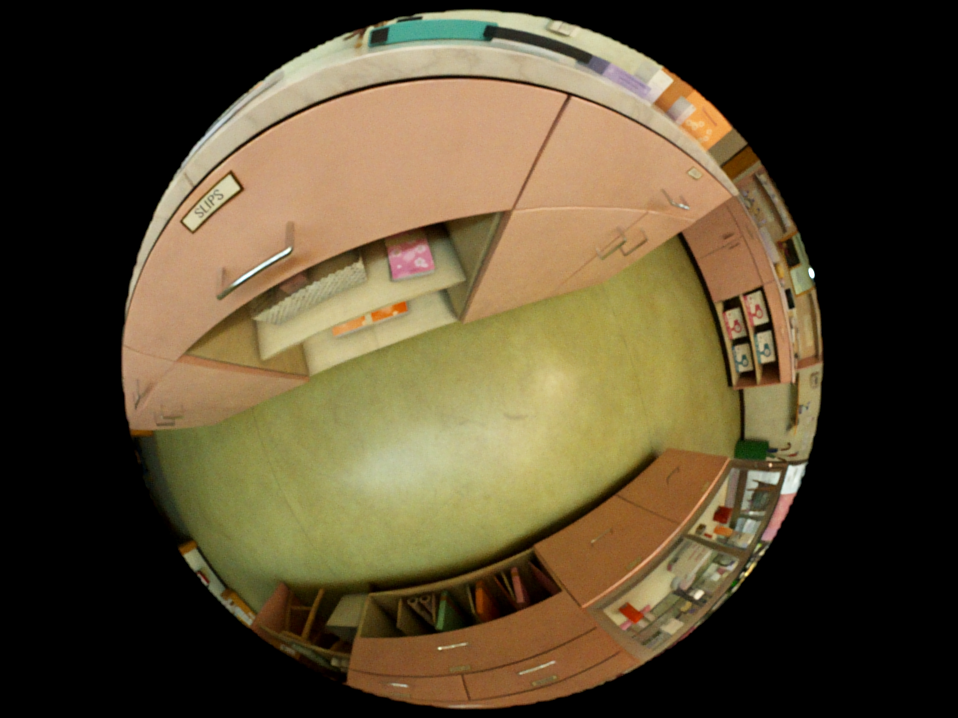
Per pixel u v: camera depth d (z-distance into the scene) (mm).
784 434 601
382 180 159
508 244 374
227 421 705
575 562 586
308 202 139
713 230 957
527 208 285
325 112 67
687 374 1151
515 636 331
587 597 398
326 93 51
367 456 824
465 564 811
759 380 899
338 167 122
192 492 522
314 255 211
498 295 659
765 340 798
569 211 309
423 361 907
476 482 876
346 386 847
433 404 892
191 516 445
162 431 493
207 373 269
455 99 96
